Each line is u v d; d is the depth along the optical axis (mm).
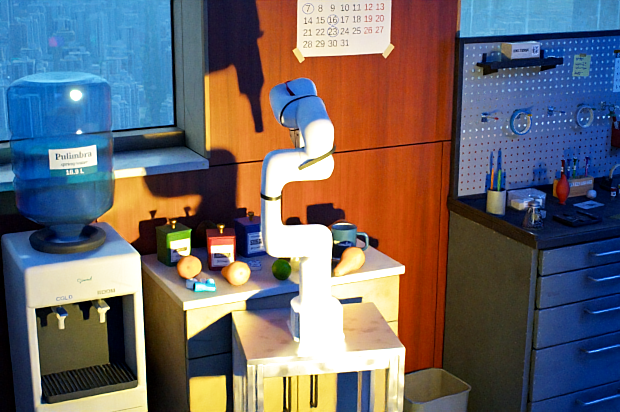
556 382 3279
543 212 3300
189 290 2805
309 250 2573
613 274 3268
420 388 3529
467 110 3431
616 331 3349
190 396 2814
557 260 3149
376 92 3329
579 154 3760
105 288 2661
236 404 2828
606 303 3287
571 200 3513
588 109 3655
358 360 2545
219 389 2847
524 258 3163
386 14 3271
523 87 3507
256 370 2511
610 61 3644
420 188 3495
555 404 3302
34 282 2575
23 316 2629
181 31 3206
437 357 3712
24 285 2573
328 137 2483
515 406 3294
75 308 2770
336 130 3301
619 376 3399
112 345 2844
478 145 3486
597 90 3651
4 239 2800
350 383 3033
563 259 3159
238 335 2649
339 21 3204
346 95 3285
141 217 3091
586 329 3277
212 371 2824
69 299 2626
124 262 2666
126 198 3055
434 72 3404
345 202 3382
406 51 3338
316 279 2595
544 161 3627
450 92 3450
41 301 2596
